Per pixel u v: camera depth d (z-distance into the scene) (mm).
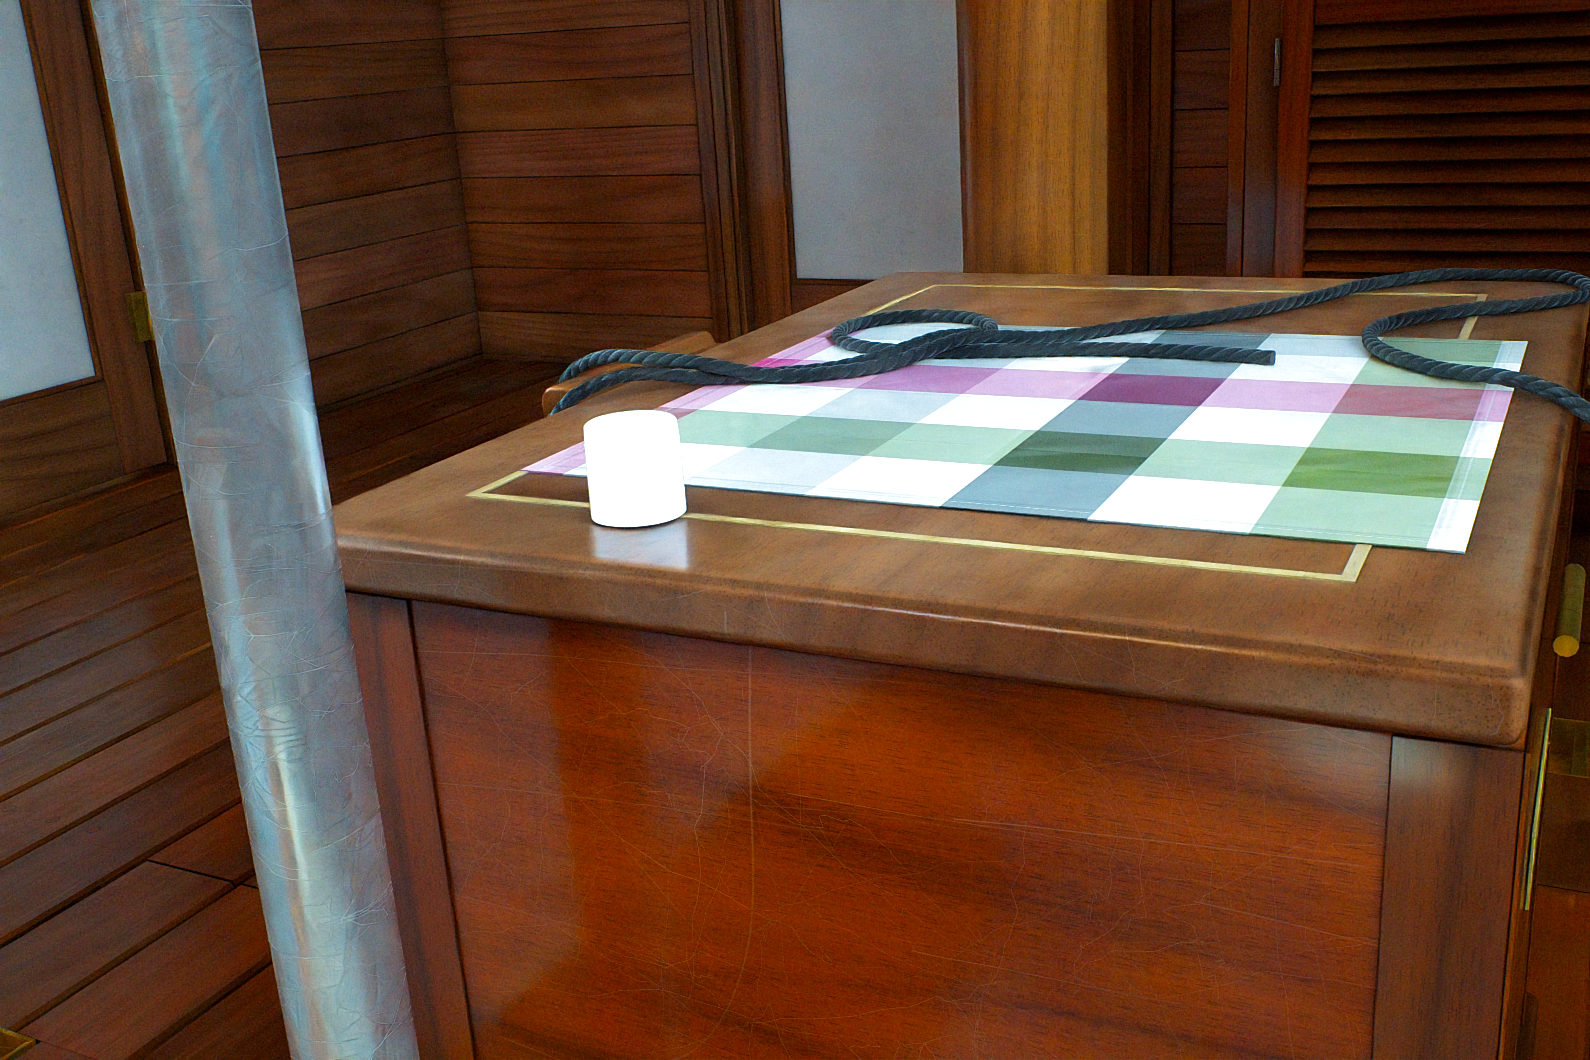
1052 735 446
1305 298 798
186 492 437
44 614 1911
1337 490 507
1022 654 428
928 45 2668
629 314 3060
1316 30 1778
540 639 521
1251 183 1869
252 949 1172
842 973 507
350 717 464
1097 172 988
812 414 646
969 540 483
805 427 626
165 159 402
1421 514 479
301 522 440
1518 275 834
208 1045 1062
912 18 2666
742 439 615
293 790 457
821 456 584
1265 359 676
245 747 456
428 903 584
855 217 2824
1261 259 1890
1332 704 393
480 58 3035
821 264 2883
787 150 2837
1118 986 461
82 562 2101
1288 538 468
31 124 2298
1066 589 439
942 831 472
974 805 464
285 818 460
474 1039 598
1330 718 396
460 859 571
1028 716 447
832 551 483
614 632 506
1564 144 1699
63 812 1405
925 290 917
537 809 546
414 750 562
